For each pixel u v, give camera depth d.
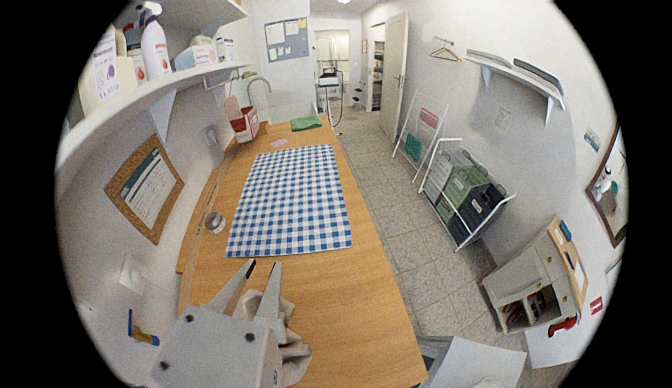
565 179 0.338
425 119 1.565
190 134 0.467
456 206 1.195
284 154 0.675
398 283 1.108
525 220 0.720
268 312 0.104
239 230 0.416
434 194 1.491
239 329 0.066
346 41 4.053
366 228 0.425
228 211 0.471
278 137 0.813
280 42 1.317
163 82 0.125
